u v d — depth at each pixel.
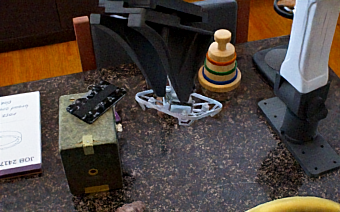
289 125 0.823
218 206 0.751
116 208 0.749
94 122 0.728
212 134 0.869
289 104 0.766
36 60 2.264
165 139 0.860
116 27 0.468
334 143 0.850
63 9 2.204
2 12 2.124
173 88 0.485
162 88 0.523
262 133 0.870
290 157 0.826
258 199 0.761
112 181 0.761
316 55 0.694
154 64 0.510
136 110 0.917
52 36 2.331
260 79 0.985
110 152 0.711
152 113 0.911
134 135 0.867
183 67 0.482
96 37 1.009
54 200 0.761
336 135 0.865
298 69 0.713
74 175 0.734
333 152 0.821
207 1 1.060
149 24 0.436
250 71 1.005
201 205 0.753
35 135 0.853
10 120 0.882
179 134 0.869
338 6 0.644
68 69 2.212
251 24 2.488
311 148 0.828
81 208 0.749
